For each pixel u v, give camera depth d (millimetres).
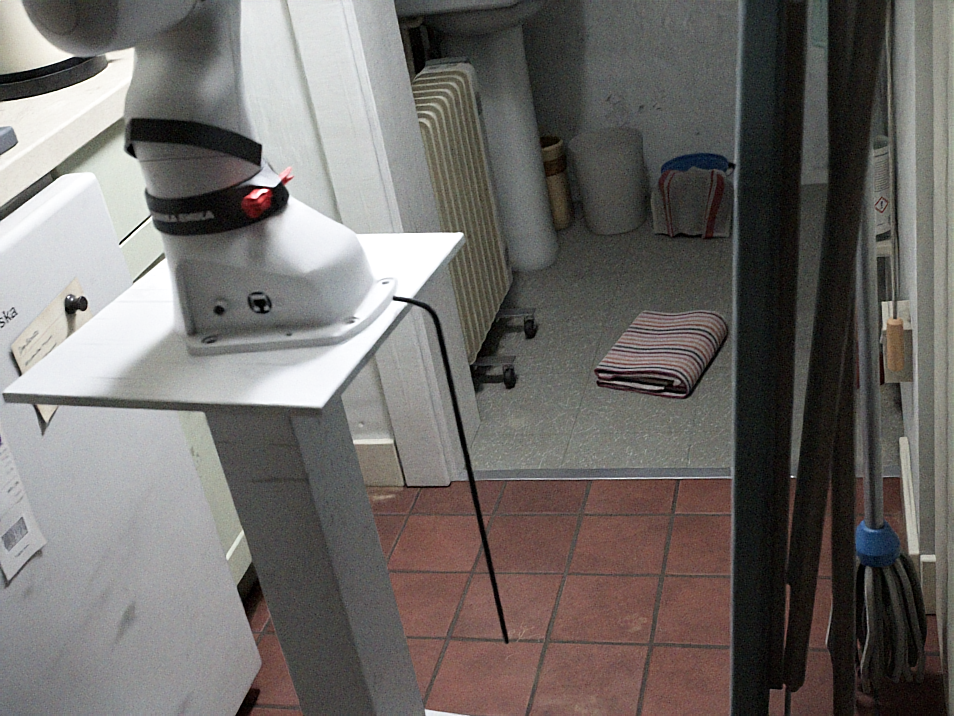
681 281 2874
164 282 1329
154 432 1630
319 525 1284
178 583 1674
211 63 1106
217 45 1107
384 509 2284
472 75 2548
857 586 1611
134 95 1110
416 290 1204
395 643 1450
